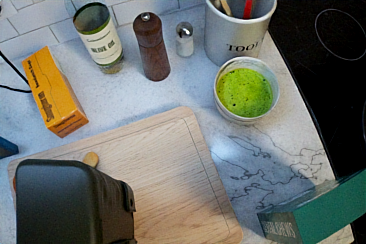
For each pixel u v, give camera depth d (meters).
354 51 0.570
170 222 0.422
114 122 0.542
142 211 0.434
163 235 0.411
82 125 0.538
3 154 0.493
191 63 0.594
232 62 0.509
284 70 0.569
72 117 0.495
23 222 0.226
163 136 0.499
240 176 0.472
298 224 0.260
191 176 0.460
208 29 0.517
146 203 0.441
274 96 0.486
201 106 0.545
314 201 0.271
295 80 0.558
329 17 0.623
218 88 0.516
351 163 0.448
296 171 0.464
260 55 0.591
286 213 0.288
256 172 0.473
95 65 0.609
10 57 0.627
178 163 0.473
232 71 0.531
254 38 0.483
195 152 0.480
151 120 0.516
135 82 0.582
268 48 0.599
